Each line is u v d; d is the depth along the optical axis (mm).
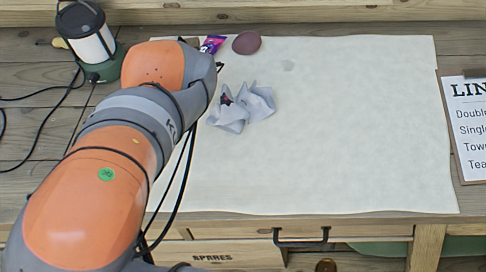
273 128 1192
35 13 1387
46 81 1294
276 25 1420
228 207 1062
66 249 568
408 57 1336
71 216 567
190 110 887
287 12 1396
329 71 1306
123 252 618
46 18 1401
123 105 779
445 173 1110
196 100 905
